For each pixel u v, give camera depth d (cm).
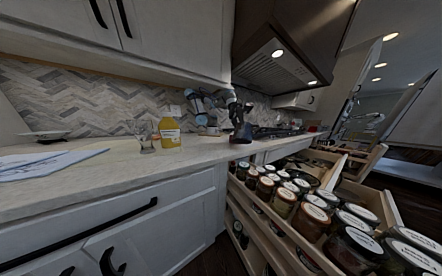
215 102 49.7
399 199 93.5
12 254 14.3
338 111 141.3
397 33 116.7
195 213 35.7
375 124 237.8
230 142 46.7
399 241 14.6
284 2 31.2
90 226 18.5
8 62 35.5
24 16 21.8
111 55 30.0
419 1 86.2
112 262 23.3
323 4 46.6
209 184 33.4
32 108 41.0
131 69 44.5
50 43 24.8
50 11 23.2
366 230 15.9
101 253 21.2
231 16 44.9
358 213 18.9
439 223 71.4
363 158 80.1
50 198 13.4
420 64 175.5
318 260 16.1
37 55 35.8
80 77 44.8
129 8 29.1
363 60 118.0
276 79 82.8
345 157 71.8
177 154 31.2
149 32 33.3
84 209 17.1
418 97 93.8
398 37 122.3
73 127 48.5
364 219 18.1
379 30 113.7
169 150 34.8
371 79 239.2
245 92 102.3
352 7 64.6
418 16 98.1
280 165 72.7
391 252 13.8
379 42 111.8
